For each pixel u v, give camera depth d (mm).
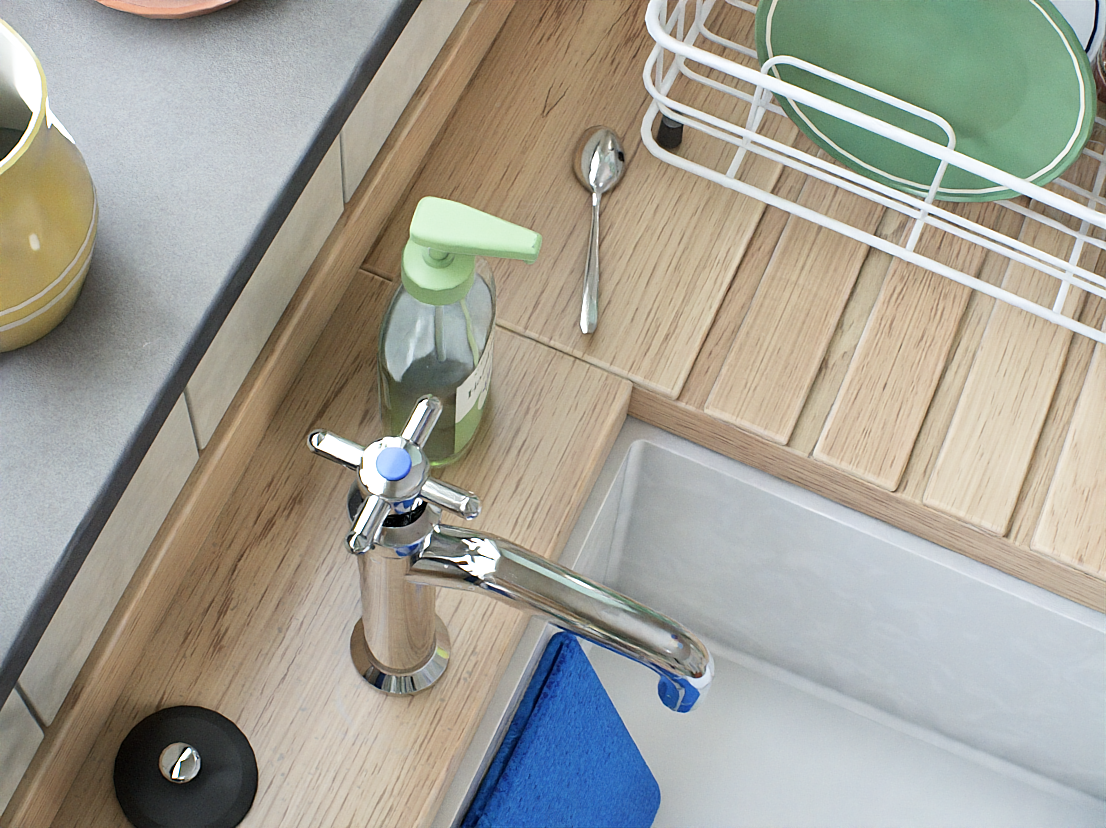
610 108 1046
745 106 1054
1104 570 942
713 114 1049
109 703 861
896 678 1123
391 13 823
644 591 1165
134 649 867
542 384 966
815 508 992
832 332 993
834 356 993
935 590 1010
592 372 971
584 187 1018
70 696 821
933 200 1035
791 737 1162
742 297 1004
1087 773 1127
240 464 919
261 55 807
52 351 736
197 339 747
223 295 757
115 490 723
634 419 1008
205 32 811
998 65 923
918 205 943
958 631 1039
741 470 999
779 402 971
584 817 1031
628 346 979
